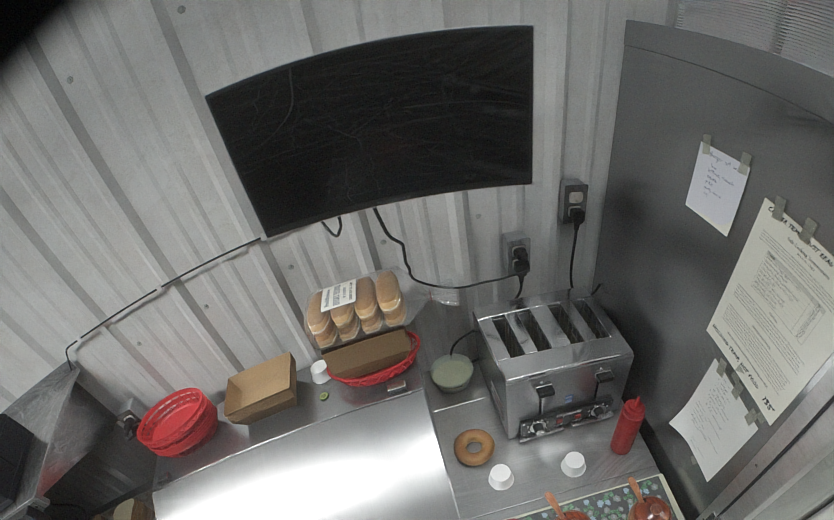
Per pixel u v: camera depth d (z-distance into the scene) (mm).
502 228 840
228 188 504
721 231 508
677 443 919
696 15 298
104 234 439
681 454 916
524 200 779
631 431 926
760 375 569
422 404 910
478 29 246
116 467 985
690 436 845
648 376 946
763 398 581
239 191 526
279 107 275
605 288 984
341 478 894
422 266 877
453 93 318
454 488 997
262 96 254
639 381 1001
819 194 318
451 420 1074
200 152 418
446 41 254
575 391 940
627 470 1012
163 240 530
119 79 222
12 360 491
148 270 564
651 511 847
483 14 366
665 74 410
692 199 530
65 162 275
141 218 463
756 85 292
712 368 690
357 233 720
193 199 492
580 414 1013
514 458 1027
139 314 636
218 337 806
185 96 311
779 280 449
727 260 533
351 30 336
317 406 904
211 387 934
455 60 279
